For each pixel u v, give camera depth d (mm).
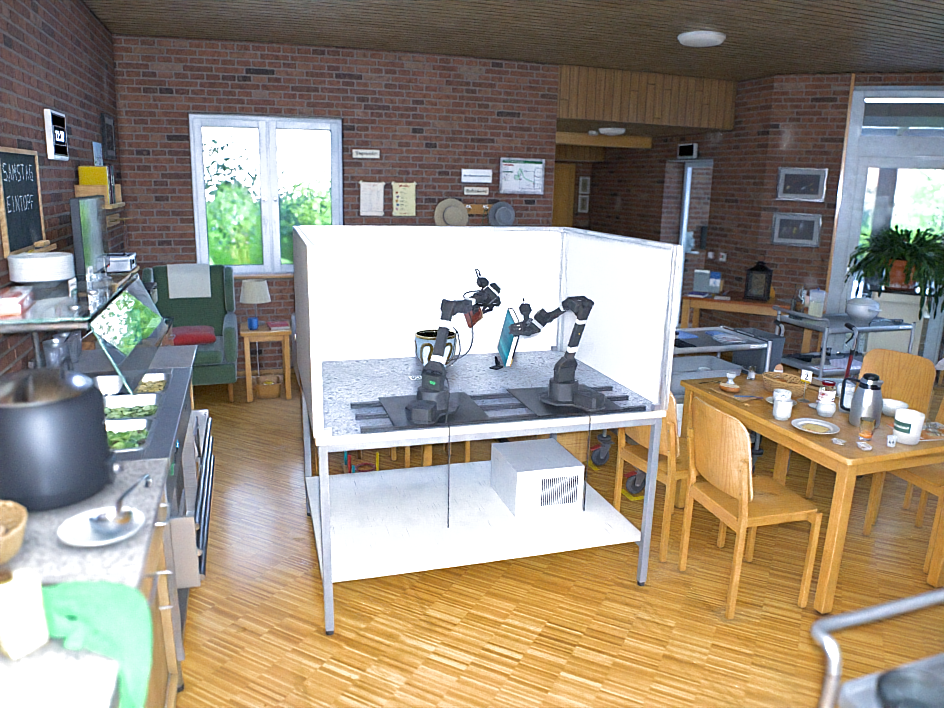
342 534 3117
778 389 3464
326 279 3542
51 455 1756
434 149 6463
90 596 1362
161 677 2179
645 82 6942
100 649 1262
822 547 3537
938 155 6491
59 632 1237
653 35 5253
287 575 3191
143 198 5803
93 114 4686
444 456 4648
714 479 2963
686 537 3252
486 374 3460
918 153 6564
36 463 1740
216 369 5514
